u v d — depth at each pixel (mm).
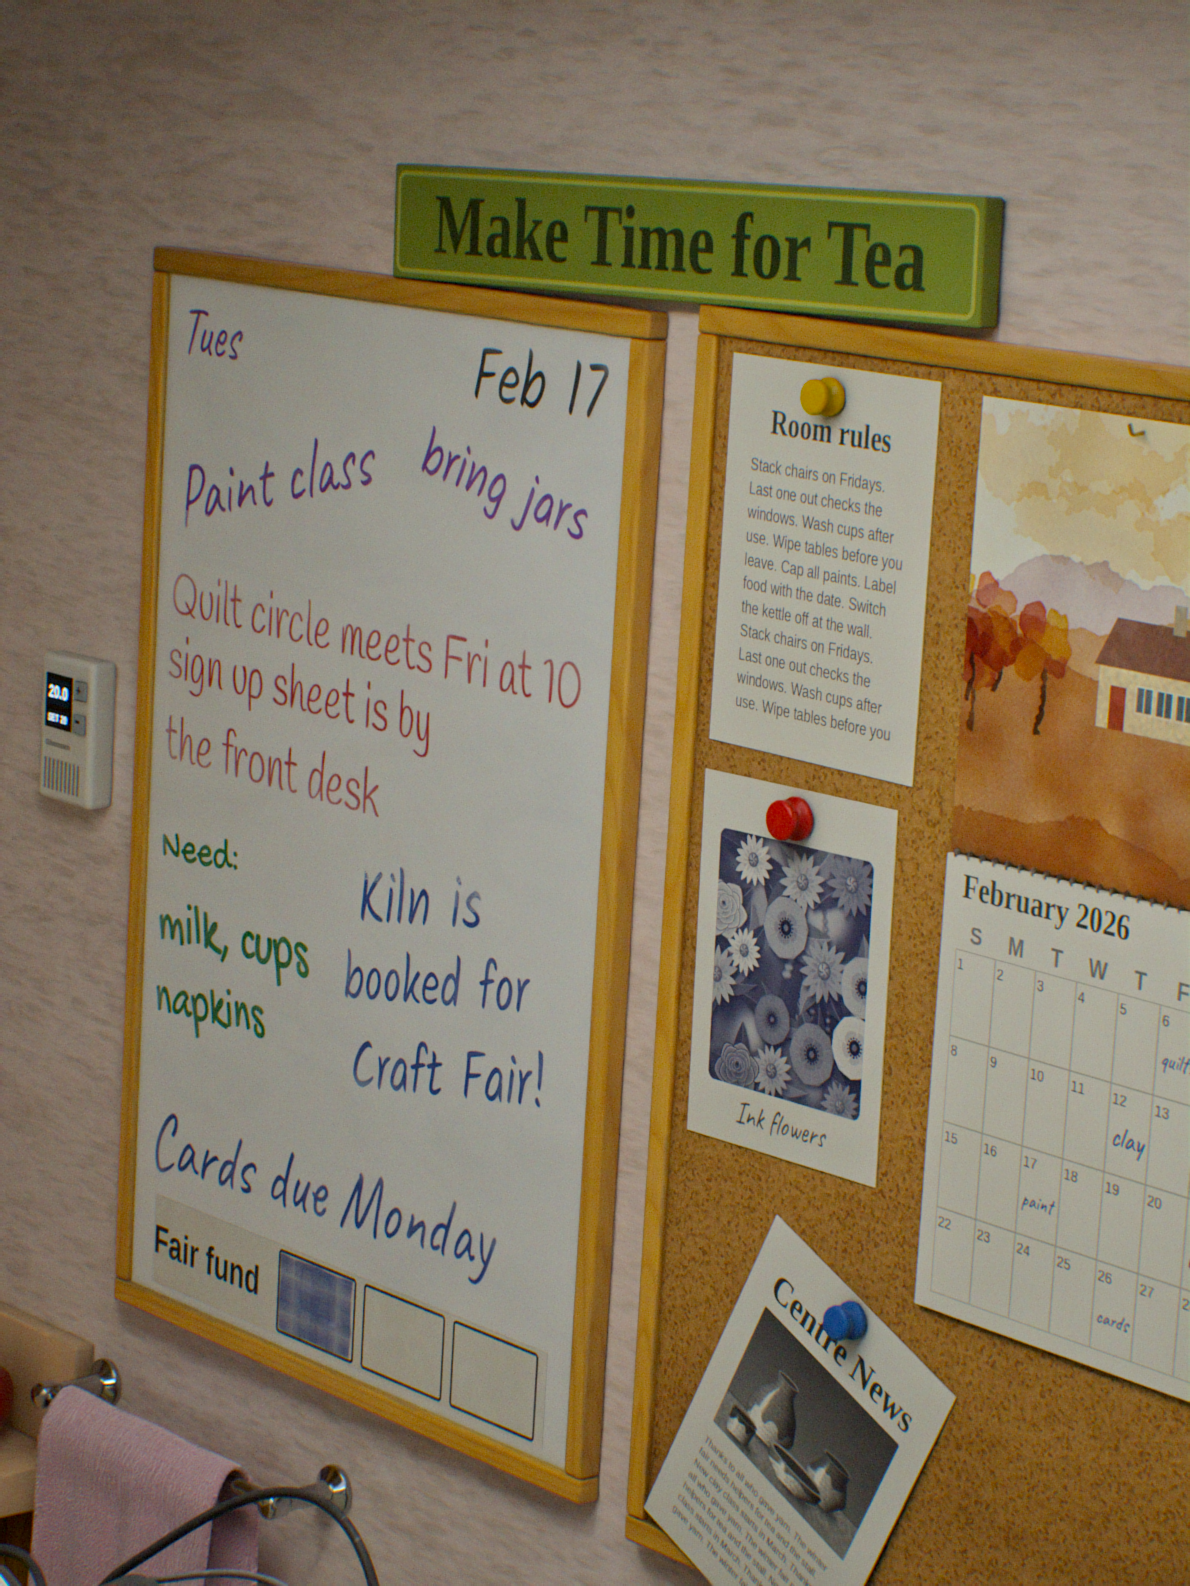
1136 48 2722
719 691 3034
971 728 2853
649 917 3134
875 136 2900
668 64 3047
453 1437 3320
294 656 3399
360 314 3303
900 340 2869
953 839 2874
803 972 2994
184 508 3493
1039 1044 2826
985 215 2804
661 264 3037
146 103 3515
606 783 3126
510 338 3174
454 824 3267
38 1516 3640
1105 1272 2799
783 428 2965
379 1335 3387
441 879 3284
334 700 3365
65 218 3614
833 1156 2986
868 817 2934
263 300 3393
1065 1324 2829
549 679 3171
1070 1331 2826
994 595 2828
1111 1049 2779
